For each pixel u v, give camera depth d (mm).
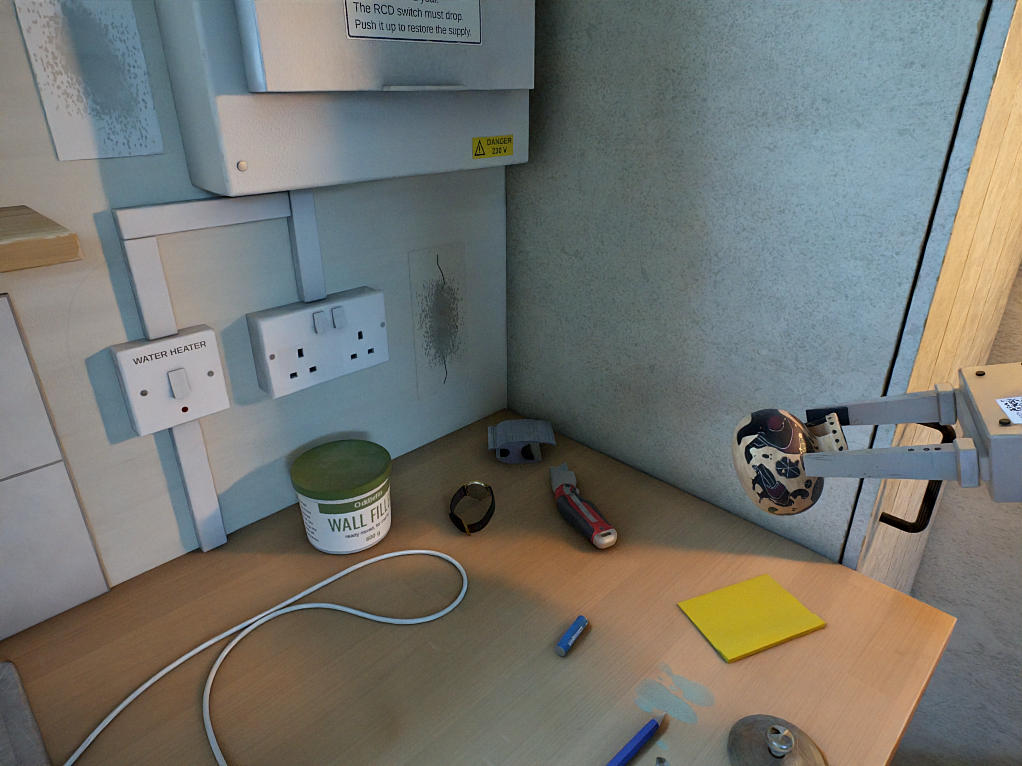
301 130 555
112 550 631
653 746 485
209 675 539
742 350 681
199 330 609
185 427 629
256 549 691
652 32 647
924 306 550
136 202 557
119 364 564
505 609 611
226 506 705
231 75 503
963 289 628
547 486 798
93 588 621
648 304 749
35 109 491
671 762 473
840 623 595
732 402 709
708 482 765
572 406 891
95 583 621
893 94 518
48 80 489
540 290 868
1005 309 903
